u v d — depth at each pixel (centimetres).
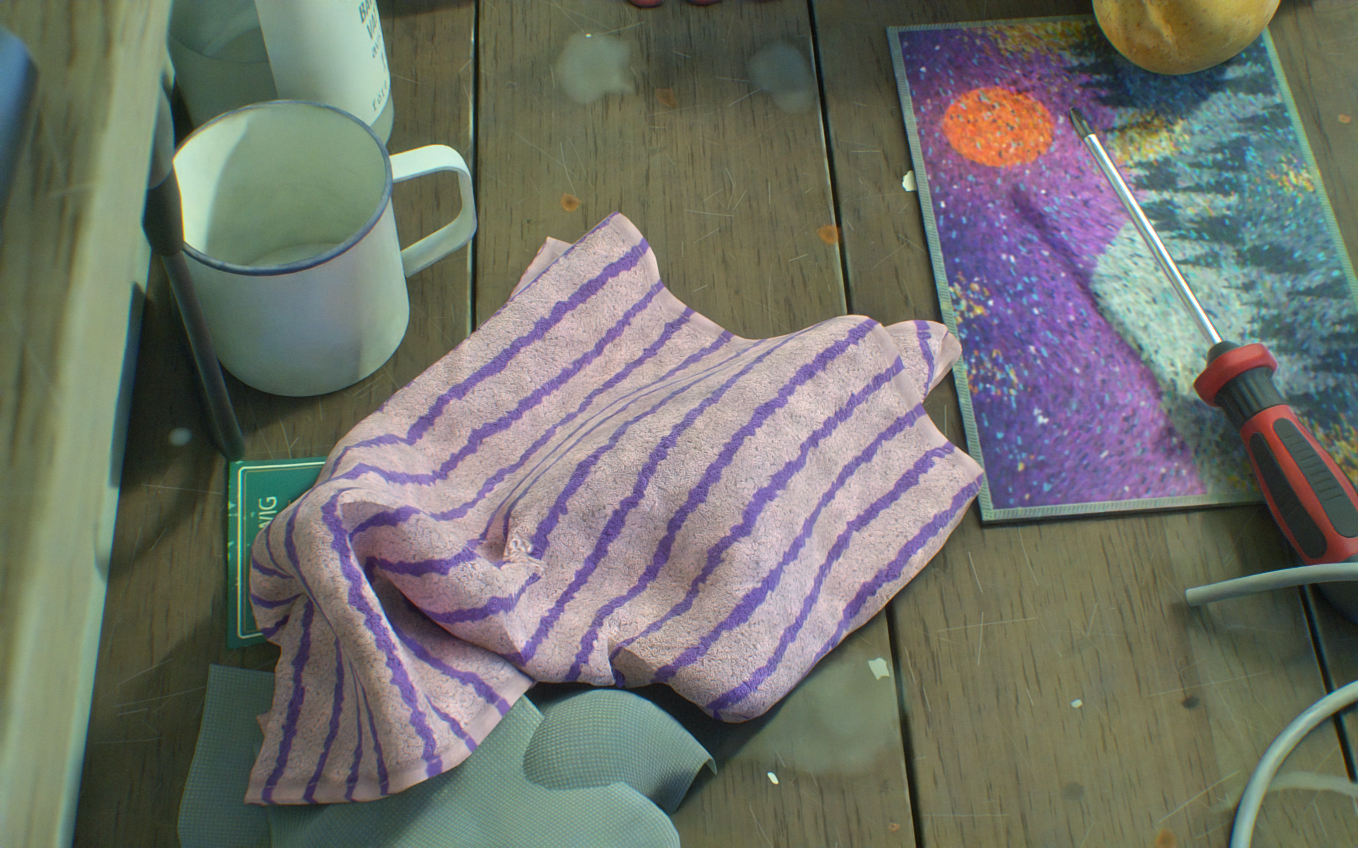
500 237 83.5
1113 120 86.8
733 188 85.0
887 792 68.8
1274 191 84.3
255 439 77.6
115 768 69.5
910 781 70.0
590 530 69.4
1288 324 80.2
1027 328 80.1
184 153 75.8
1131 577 73.7
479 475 74.6
